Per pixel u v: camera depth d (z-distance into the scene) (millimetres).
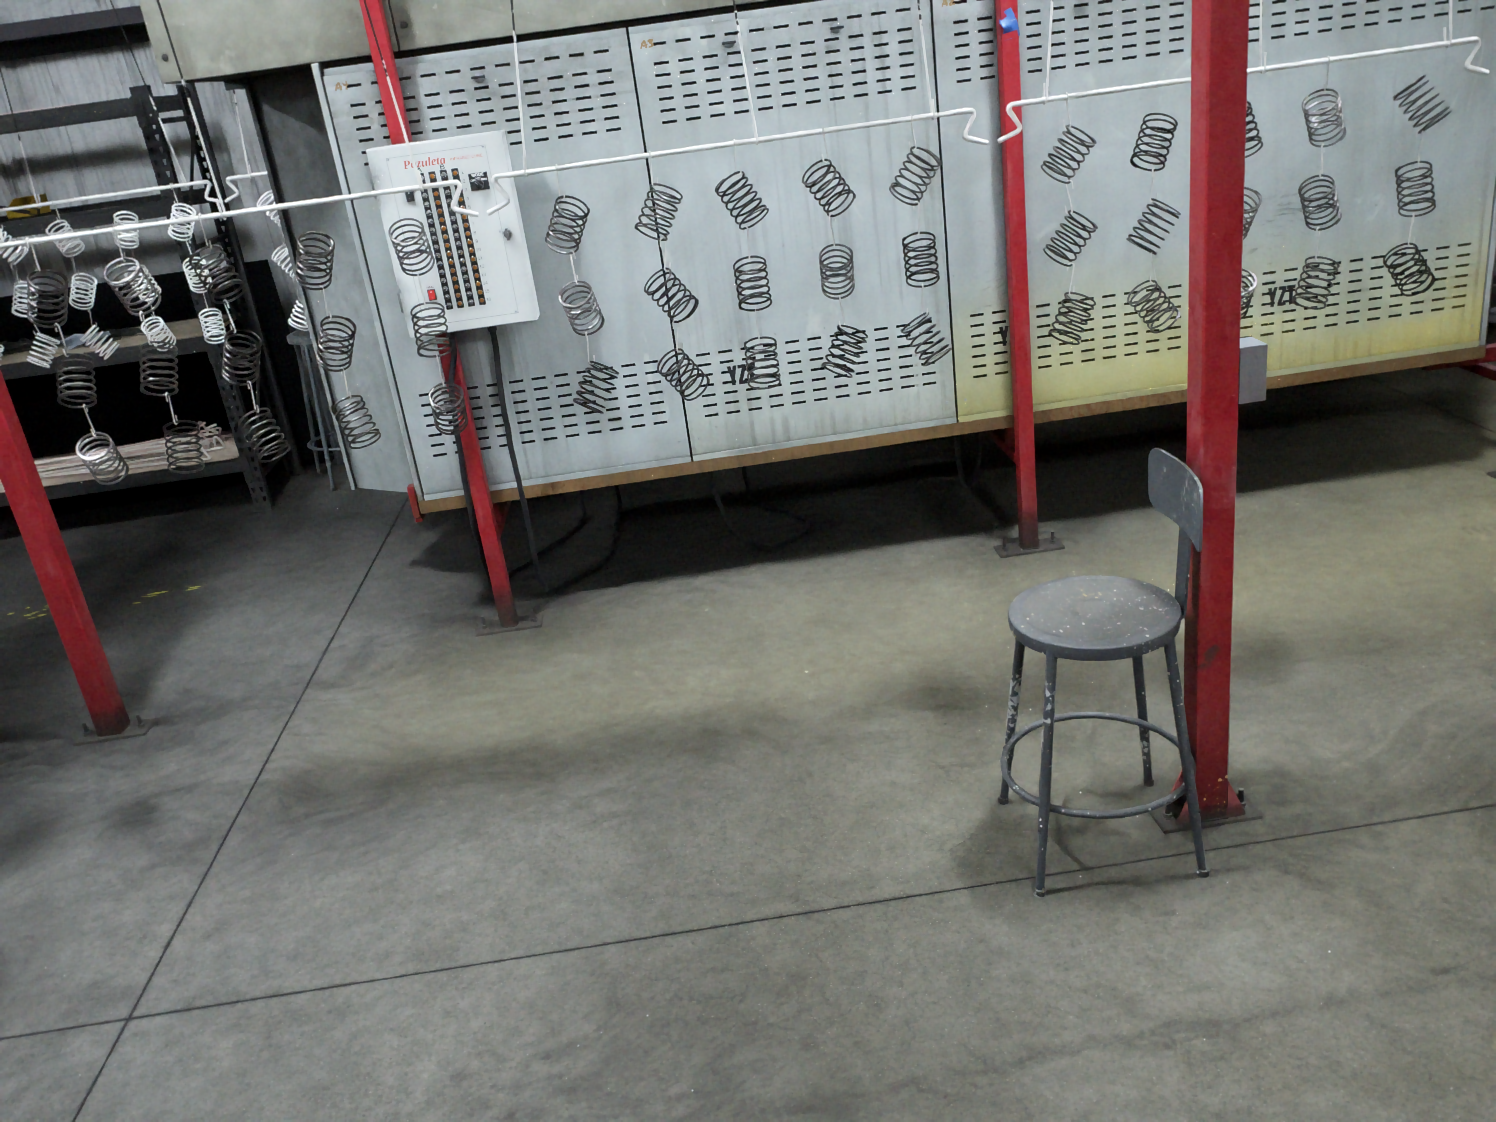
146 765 3726
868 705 3506
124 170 6172
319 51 3655
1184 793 2852
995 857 2801
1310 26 3833
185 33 3609
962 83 3814
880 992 2454
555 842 3077
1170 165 3959
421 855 3099
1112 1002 2351
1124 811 2554
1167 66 3844
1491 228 4124
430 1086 2375
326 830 3263
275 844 3232
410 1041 2495
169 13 3586
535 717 3692
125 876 3182
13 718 4154
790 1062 2315
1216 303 2356
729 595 4339
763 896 2778
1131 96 3869
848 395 4167
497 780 3386
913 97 3818
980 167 3914
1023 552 4337
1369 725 3096
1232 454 2476
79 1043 2616
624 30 3704
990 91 3830
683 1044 2392
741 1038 2387
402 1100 2351
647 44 3700
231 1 3587
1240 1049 2209
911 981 2471
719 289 3993
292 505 5997
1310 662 3415
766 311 4033
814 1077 2274
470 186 3647
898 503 4966
